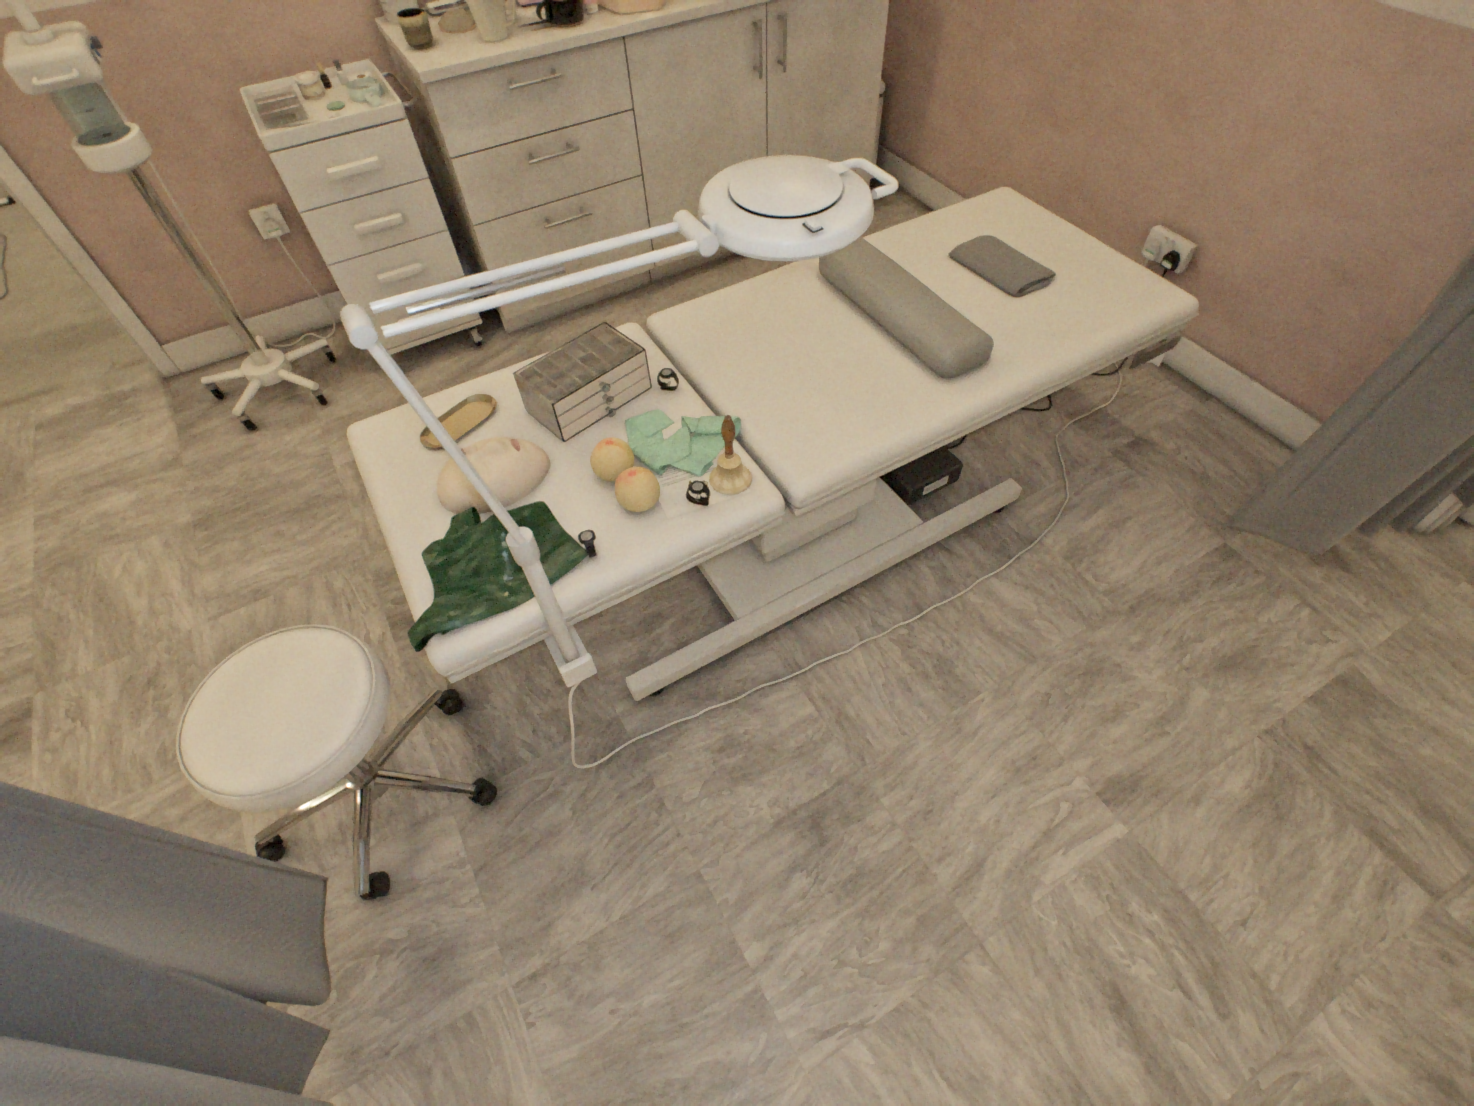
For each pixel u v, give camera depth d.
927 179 3.139
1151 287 1.763
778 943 1.486
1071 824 1.612
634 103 2.343
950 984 1.435
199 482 2.319
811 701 1.806
